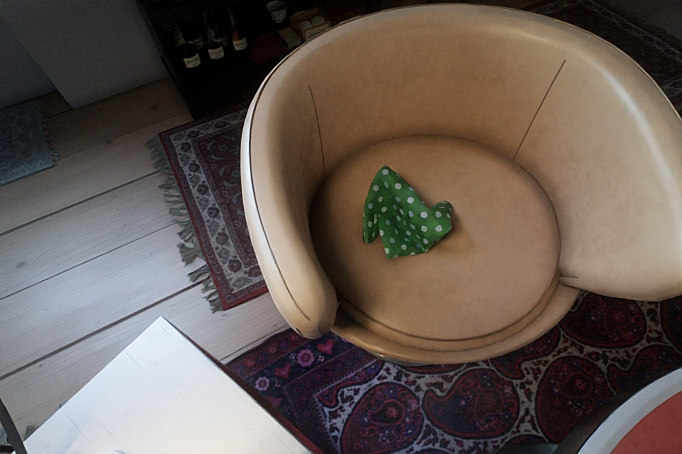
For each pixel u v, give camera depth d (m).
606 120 0.616
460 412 0.987
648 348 1.053
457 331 0.653
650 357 1.041
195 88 1.485
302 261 0.459
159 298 1.177
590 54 0.617
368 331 0.681
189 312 1.152
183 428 0.393
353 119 0.773
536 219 0.754
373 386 1.026
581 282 0.656
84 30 1.431
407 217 0.710
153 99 1.632
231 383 0.414
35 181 1.425
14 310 1.172
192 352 0.431
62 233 1.306
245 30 1.666
